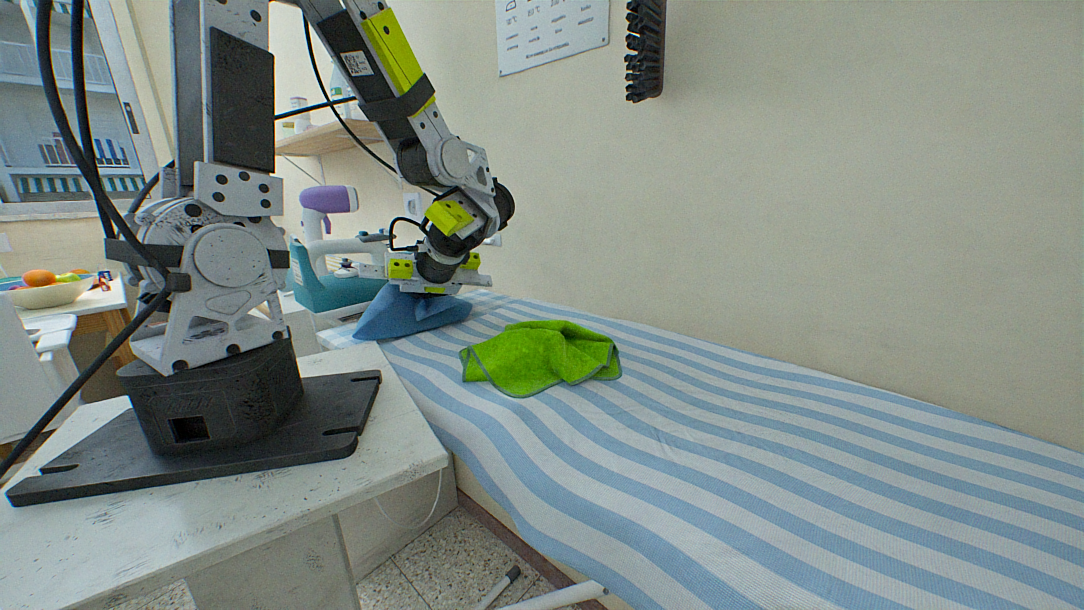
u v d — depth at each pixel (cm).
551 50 65.9
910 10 37.7
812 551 23.4
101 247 185.7
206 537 21.2
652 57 51.4
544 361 46.1
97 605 18.2
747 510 26.6
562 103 67.5
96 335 190.0
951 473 29.6
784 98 46.3
